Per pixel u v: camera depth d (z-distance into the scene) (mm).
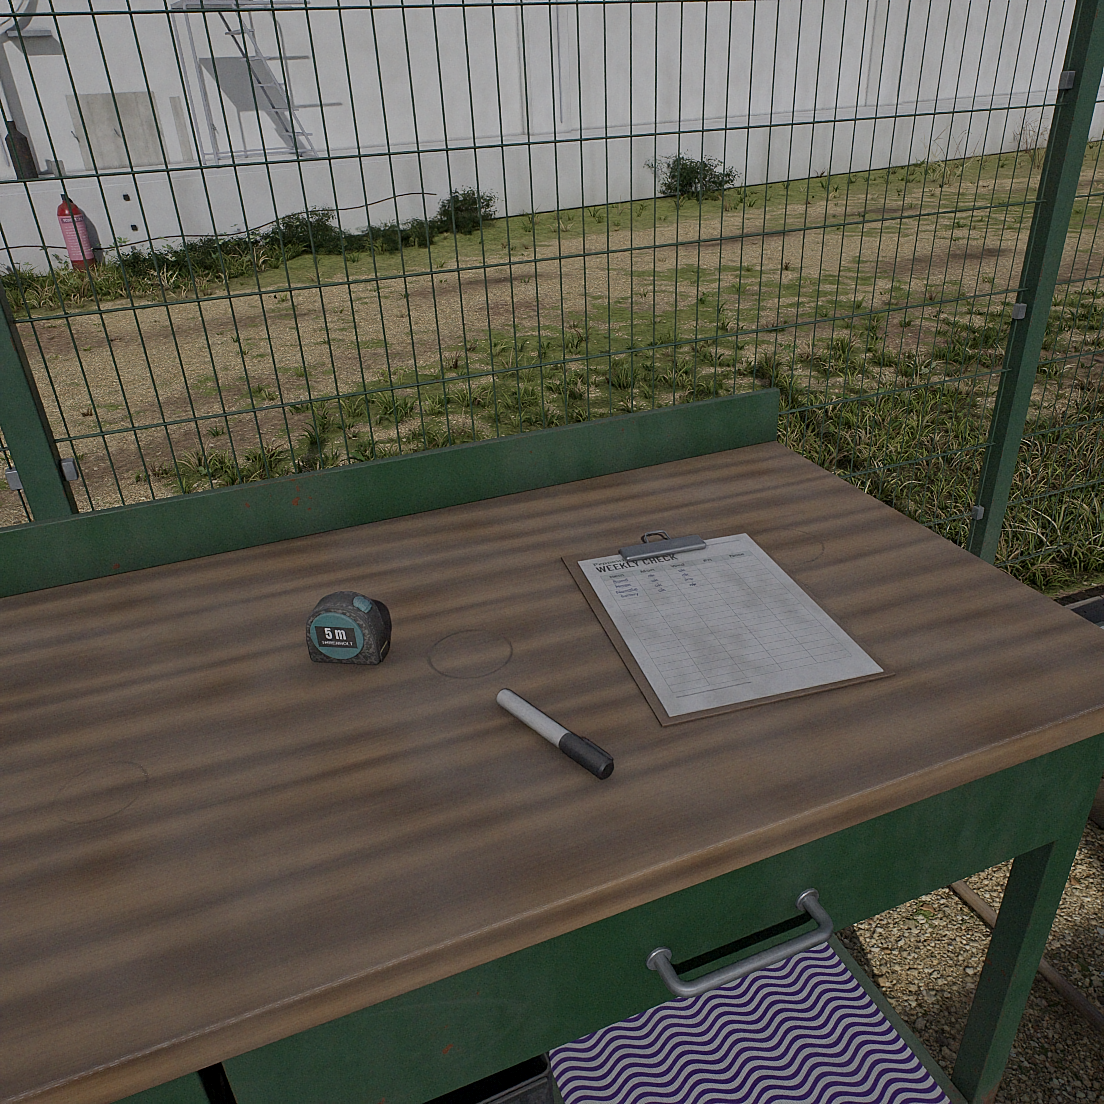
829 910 767
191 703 820
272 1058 588
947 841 791
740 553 1018
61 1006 553
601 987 691
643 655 849
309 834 671
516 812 682
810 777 702
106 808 704
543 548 1057
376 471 1109
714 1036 1220
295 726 784
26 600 999
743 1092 1152
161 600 987
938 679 806
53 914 615
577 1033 706
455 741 758
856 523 1081
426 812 686
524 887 619
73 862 656
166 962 578
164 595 996
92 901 624
